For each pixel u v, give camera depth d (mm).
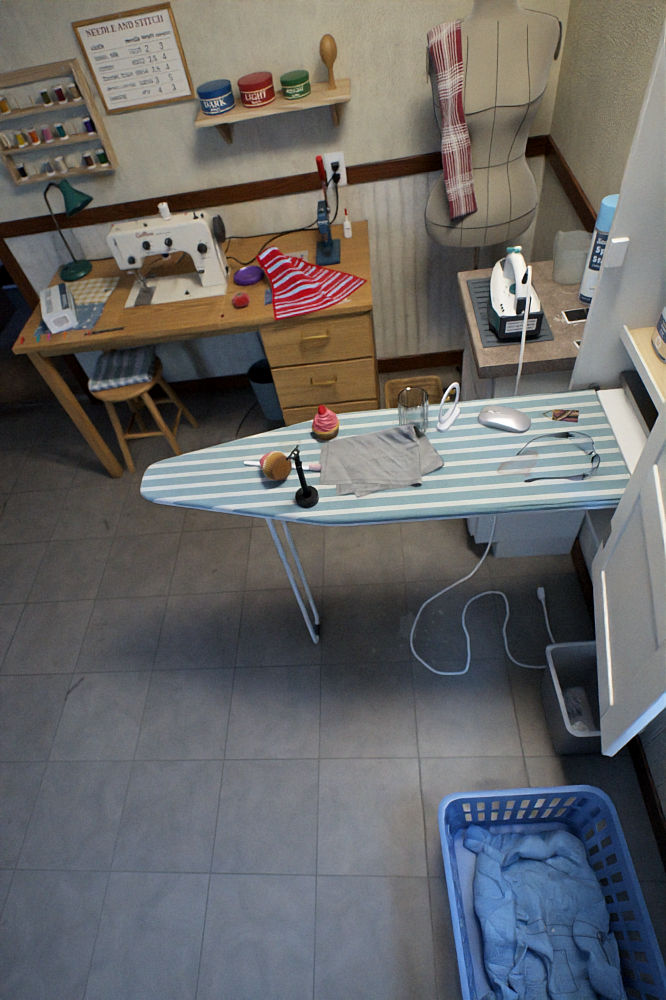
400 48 1752
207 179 2075
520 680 1765
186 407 2843
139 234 1887
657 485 818
